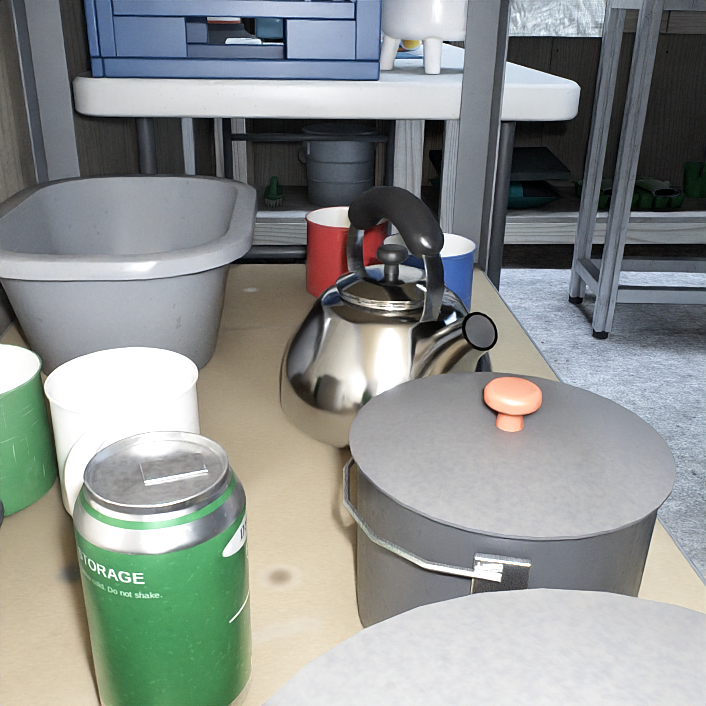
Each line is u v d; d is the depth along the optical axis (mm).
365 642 218
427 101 938
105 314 589
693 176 2832
